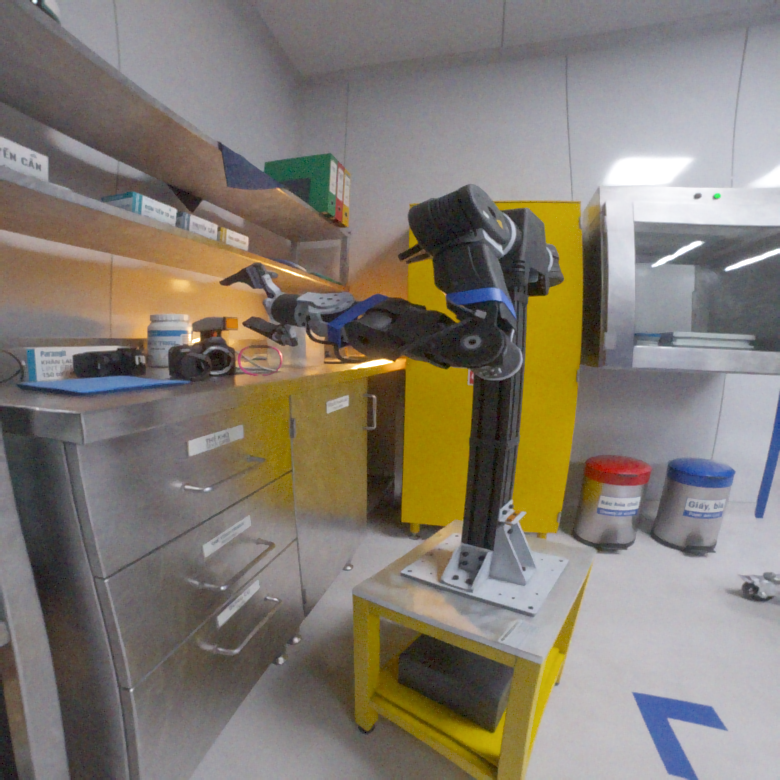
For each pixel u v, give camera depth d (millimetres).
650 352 1192
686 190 1115
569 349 1319
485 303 407
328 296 527
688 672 807
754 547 1369
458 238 441
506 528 666
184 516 508
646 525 1642
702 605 1045
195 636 510
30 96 637
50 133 797
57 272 867
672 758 630
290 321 556
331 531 1037
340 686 791
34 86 612
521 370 644
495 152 1682
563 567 674
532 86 1591
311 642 942
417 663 648
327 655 894
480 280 416
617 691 763
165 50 1060
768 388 1555
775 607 1020
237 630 612
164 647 452
